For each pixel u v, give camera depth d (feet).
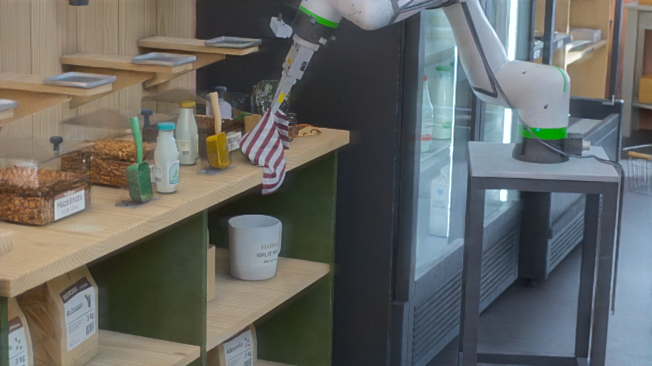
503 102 12.768
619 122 20.471
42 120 11.345
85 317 10.443
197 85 13.789
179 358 10.702
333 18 11.225
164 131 10.413
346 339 13.704
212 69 13.690
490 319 16.165
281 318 13.591
